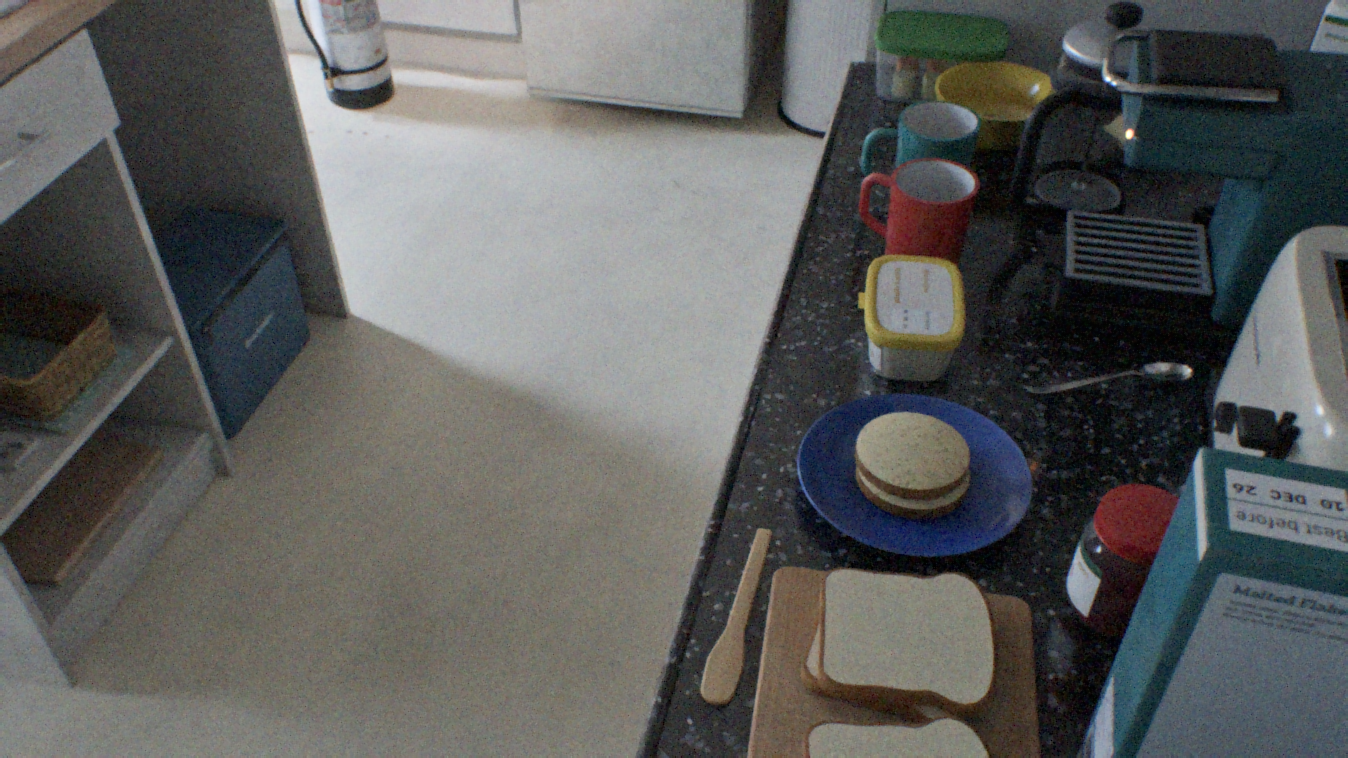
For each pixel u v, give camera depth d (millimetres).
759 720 771
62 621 1868
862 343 1081
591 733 1825
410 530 2138
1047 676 814
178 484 2104
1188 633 573
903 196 1094
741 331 2554
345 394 2414
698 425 2335
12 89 1557
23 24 1583
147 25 2224
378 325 2580
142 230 1882
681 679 813
